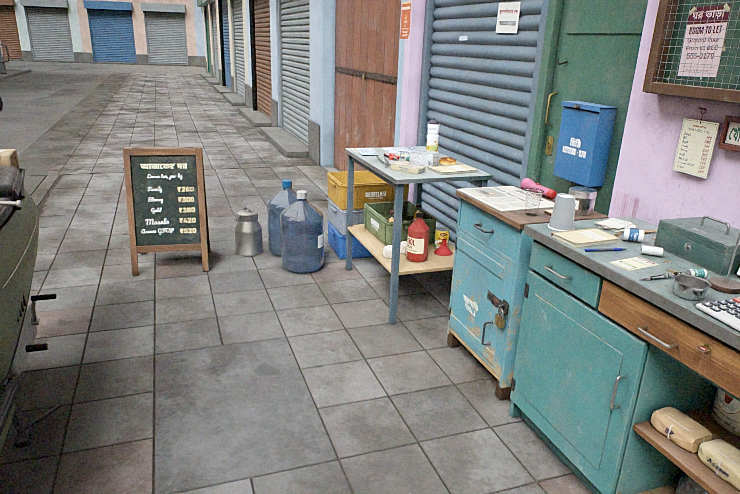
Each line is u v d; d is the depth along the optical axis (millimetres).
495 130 3291
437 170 2804
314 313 3015
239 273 3490
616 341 1626
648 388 1590
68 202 4802
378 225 3245
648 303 1506
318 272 3551
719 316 1307
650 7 2012
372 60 5047
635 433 1639
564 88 2673
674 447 1530
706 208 1869
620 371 1622
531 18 2881
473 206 2399
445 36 3741
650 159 2069
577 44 2566
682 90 1834
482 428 2162
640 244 1814
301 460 1958
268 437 2065
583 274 1735
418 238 2917
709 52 1795
